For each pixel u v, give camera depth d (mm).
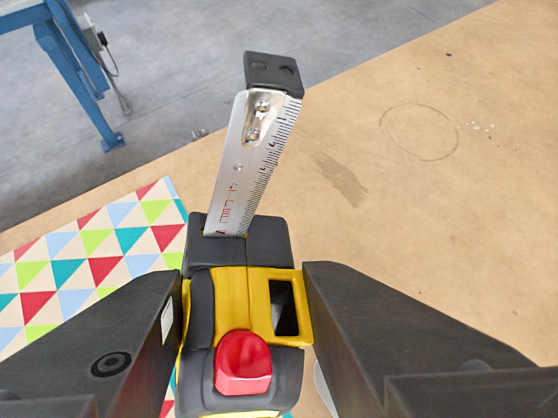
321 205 358
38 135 1718
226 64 1921
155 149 1607
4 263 346
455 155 381
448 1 2120
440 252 321
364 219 346
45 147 1668
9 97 1904
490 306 291
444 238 328
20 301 322
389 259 321
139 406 70
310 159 393
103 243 351
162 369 90
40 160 1623
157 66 1958
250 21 2145
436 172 371
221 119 1684
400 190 361
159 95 1817
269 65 78
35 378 66
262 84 73
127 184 392
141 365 73
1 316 316
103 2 2419
